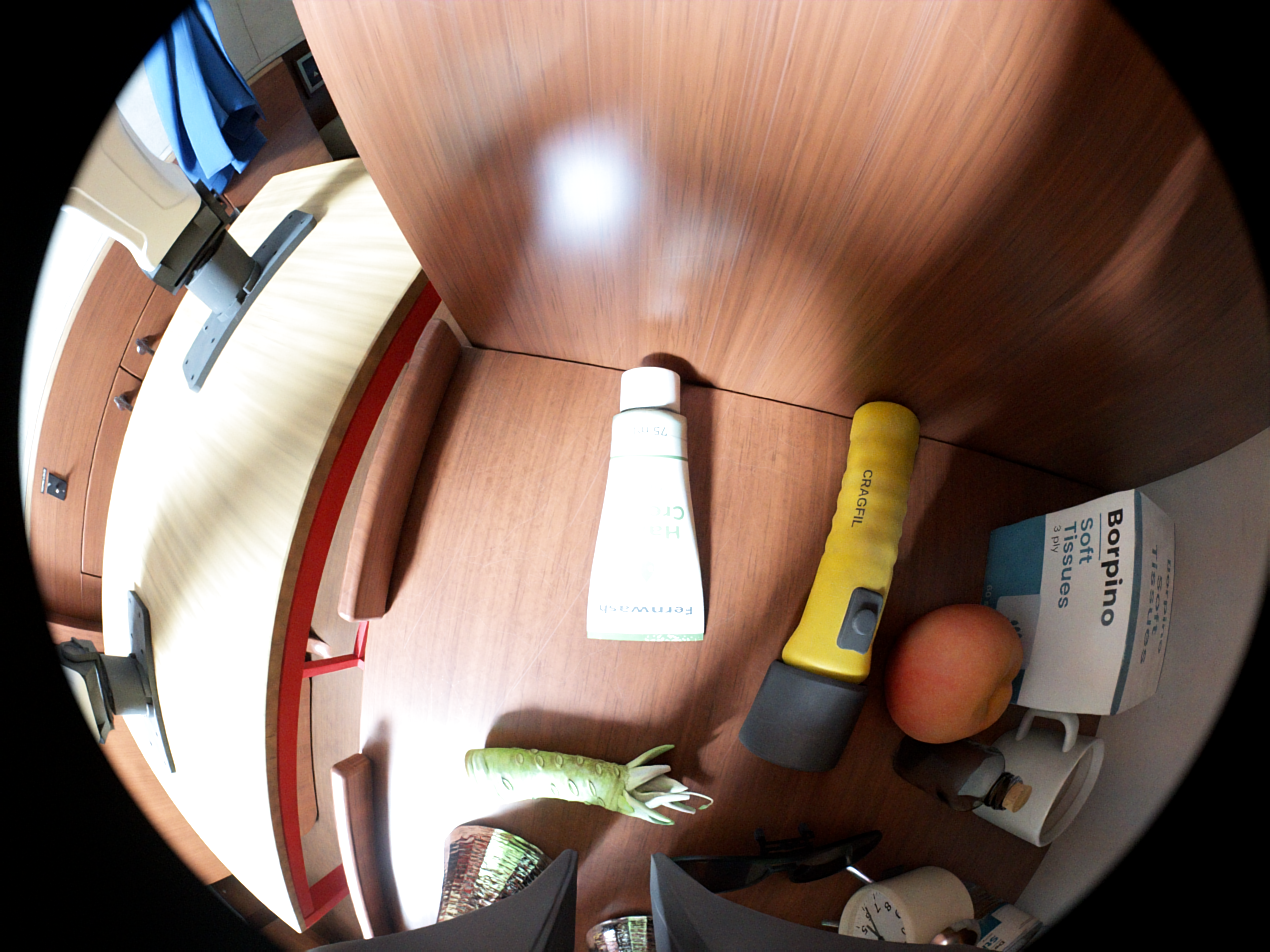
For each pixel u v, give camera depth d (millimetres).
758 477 216
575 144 99
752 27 55
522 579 194
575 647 184
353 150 790
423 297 237
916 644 147
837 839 139
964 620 135
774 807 152
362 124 83
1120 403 117
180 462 166
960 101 53
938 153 70
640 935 98
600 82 77
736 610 193
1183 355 60
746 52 63
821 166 90
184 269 131
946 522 209
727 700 176
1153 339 70
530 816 146
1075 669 91
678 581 187
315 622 885
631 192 115
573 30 61
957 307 122
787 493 214
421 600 186
